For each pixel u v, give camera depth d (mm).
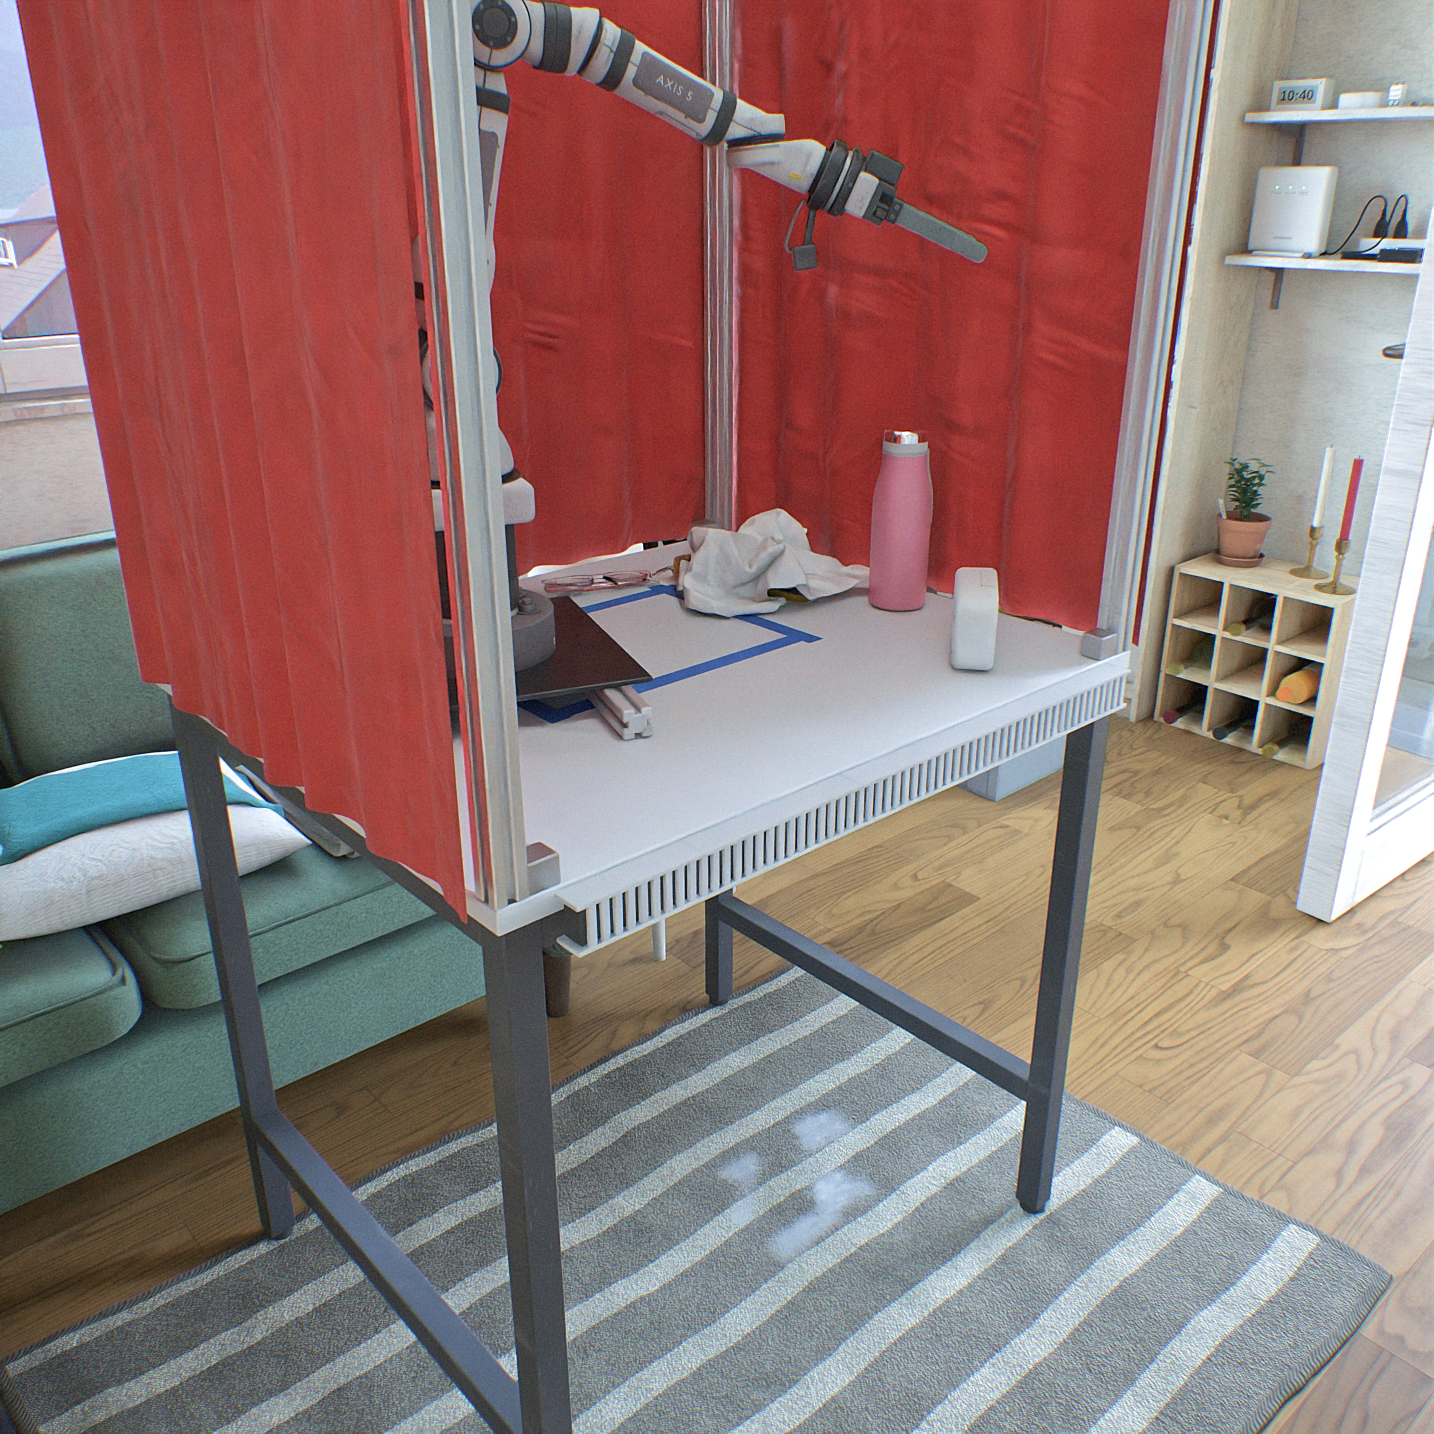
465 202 780
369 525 911
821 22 1596
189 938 1666
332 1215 1493
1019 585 1579
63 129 1173
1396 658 2284
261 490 1046
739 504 1912
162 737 2101
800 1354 1564
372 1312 1623
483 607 868
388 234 784
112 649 2023
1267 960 2361
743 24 1680
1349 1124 1953
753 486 1894
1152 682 3382
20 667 1960
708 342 1827
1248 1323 1606
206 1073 1726
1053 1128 1725
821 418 1768
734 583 1606
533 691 1258
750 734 1254
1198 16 1216
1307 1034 2158
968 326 1547
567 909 984
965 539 1639
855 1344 1576
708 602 1573
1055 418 1492
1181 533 3258
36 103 1213
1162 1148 1896
